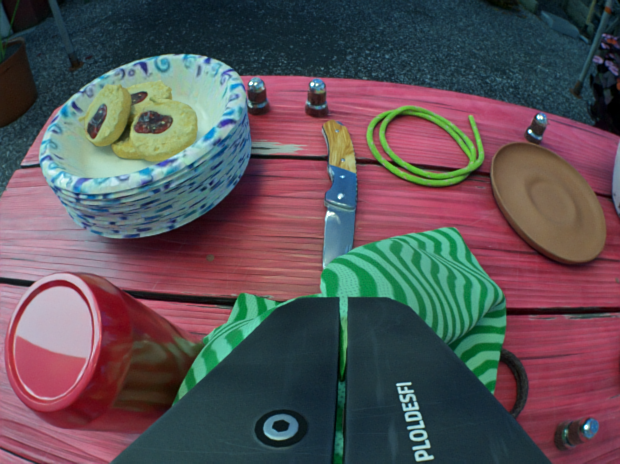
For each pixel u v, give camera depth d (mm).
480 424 50
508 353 226
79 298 133
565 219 290
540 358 231
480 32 1938
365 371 67
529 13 2324
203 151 238
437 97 391
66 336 127
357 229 300
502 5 2269
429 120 366
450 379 62
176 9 2197
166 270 290
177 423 60
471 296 190
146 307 167
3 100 1509
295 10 2045
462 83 1574
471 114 375
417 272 161
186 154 235
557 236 280
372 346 74
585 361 223
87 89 298
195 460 52
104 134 272
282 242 297
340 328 92
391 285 128
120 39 2016
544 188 311
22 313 137
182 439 56
